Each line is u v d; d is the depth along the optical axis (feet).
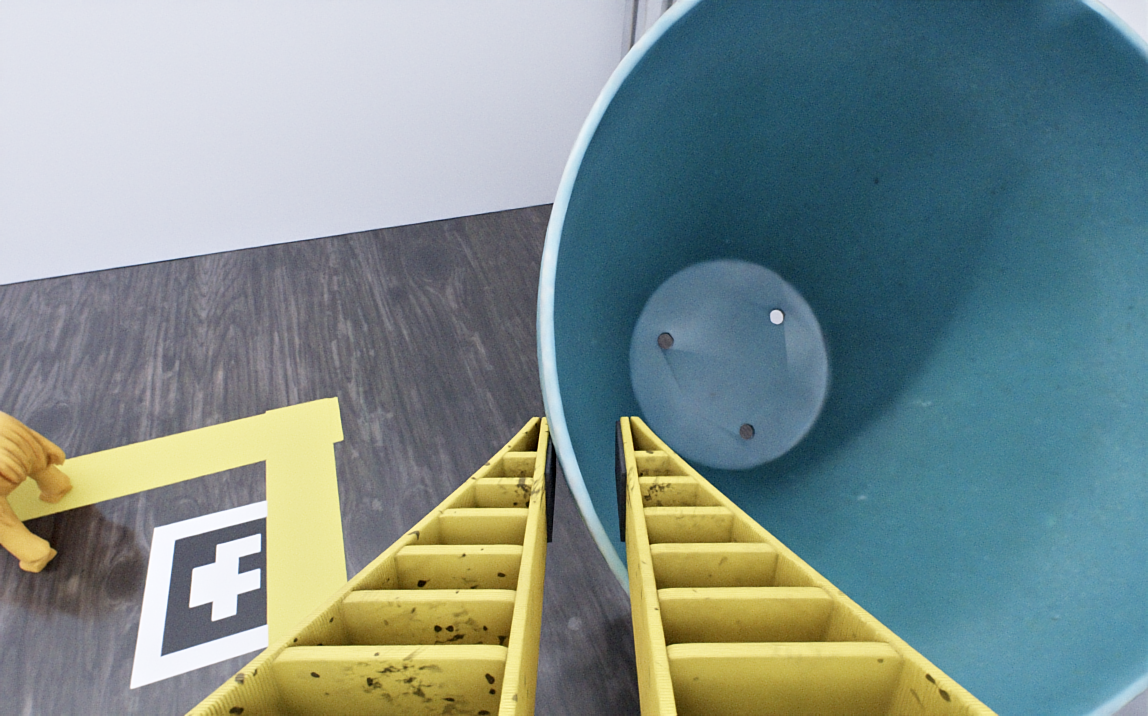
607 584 1.079
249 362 1.424
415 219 1.884
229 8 1.367
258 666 0.235
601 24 1.695
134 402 1.319
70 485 1.153
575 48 1.713
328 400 1.352
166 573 1.049
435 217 1.905
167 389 1.351
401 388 1.391
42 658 0.942
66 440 1.238
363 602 0.269
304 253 1.749
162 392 1.344
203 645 0.968
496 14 1.579
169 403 1.322
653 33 0.401
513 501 0.364
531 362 1.476
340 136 1.639
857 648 0.242
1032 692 0.460
